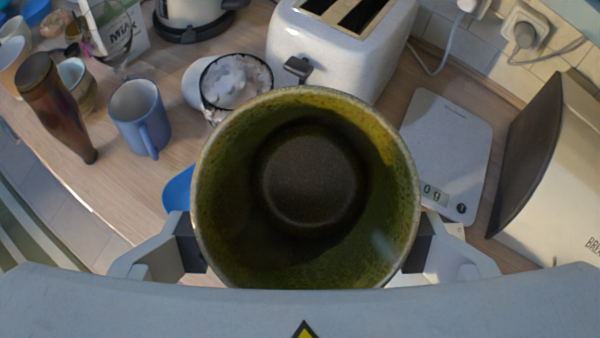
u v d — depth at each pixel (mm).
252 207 195
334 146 217
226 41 642
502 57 596
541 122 474
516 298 76
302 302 80
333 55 408
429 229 119
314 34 406
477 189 538
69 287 76
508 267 502
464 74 678
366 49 404
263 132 155
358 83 436
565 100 436
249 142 146
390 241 120
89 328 66
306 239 211
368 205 182
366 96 481
